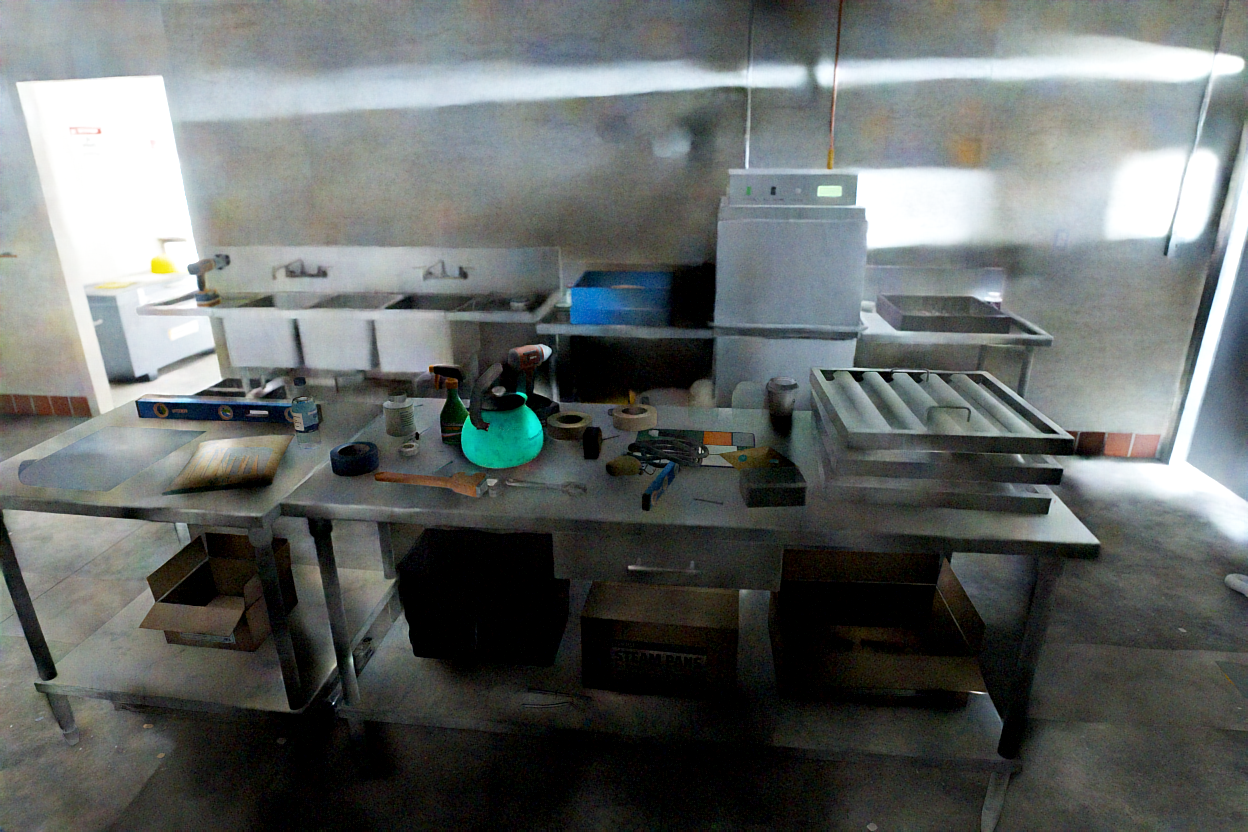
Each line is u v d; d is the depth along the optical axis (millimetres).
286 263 4085
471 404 1788
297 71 3956
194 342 6062
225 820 1944
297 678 1979
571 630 2282
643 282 3994
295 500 1724
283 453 1977
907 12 3519
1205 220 3676
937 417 1713
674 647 1944
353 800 2009
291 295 4299
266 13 3868
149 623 2138
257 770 2105
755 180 3301
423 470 1879
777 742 1845
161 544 3316
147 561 3179
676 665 1963
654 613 1964
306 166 4131
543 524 1652
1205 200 3643
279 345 3863
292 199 4211
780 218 3281
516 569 2309
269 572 1840
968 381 1973
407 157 4050
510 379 4443
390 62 3884
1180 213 3655
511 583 2012
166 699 2034
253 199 4238
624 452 1936
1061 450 1598
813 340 3444
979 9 3477
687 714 1940
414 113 3963
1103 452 4164
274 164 4151
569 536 1669
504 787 2052
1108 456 4162
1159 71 3471
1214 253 3710
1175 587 2927
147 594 2491
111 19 3973
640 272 3976
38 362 4806
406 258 4220
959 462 1631
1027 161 3685
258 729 2256
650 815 1963
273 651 2226
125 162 6110
